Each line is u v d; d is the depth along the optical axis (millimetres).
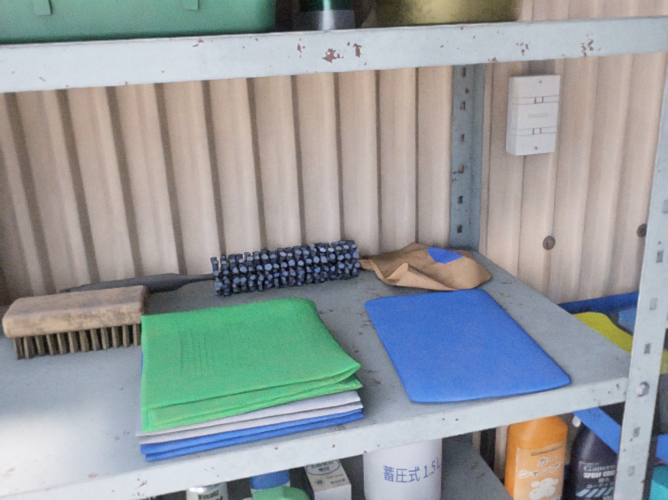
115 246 943
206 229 961
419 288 908
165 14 492
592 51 539
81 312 747
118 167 901
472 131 1011
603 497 1172
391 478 966
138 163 923
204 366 629
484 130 1024
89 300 767
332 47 484
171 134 922
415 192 1028
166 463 560
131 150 915
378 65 497
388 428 607
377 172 1002
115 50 447
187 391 583
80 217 912
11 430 618
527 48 524
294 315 724
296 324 707
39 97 858
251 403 570
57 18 474
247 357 642
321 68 487
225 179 961
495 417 636
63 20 475
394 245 1067
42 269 921
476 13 599
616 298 1153
